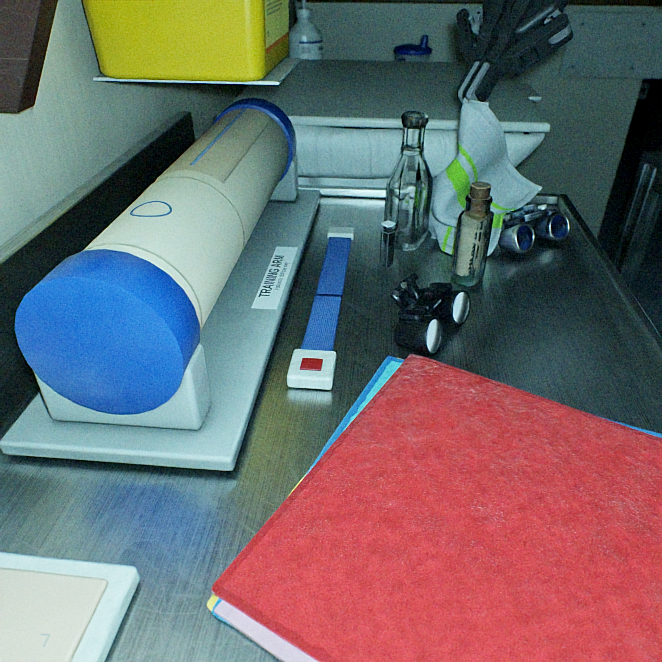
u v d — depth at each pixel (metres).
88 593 0.268
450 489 0.331
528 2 0.533
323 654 0.254
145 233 0.352
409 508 0.321
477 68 0.553
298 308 0.509
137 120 0.606
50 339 0.321
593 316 0.500
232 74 0.481
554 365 0.441
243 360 0.420
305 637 0.261
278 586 0.281
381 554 0.296
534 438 0.366
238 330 0.453
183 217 0.384
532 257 0.594
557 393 0.414
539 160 1.632
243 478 0.347
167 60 0.479
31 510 0.326
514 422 0.378
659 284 2.166
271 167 0.558
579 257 0.595
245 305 0.485
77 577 0.275
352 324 0.488
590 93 1.521
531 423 0.377
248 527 0.317
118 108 0.563
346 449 0.358
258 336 0.446
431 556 0.295
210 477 0.347
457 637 0.261
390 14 1.460
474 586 0.282
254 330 0.453
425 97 0.810
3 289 0.371
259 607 0.272
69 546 0.307
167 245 0.352
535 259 0.591
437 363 0.432
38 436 0.355
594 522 0.313
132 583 0.279
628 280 1.078
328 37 1.503
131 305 0.302
